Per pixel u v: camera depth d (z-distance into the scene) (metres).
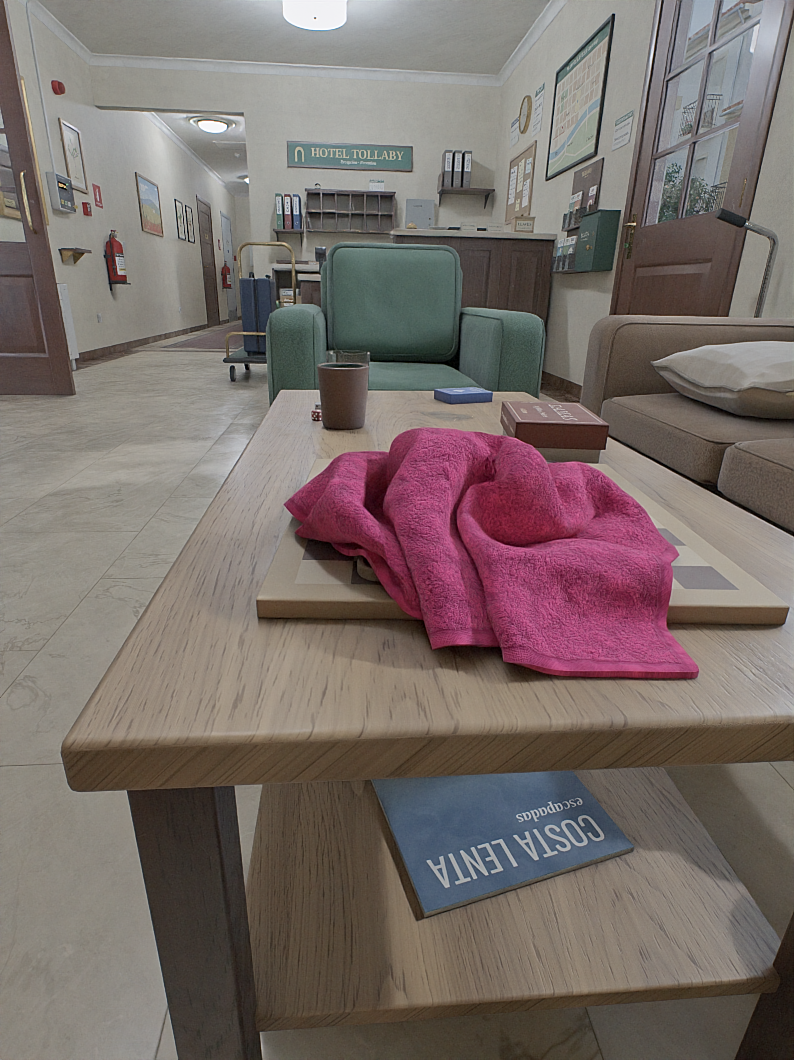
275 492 0.592
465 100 6.024
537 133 4.933
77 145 5.396
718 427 1.089
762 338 1.473
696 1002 0.578
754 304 2.364
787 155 2.182
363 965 0.453
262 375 4.825
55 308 3.503
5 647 1.120
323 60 5.644
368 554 0.384
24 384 3.643
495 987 0.441
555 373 4.574
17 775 0.828
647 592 0.358
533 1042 0.544
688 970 0.455
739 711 0.290
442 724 0.277
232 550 0.458
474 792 0.606
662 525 0.489
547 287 4.541
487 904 0.501
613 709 0.290
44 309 3.499
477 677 0.312
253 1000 0.412
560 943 0.472
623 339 1.451
